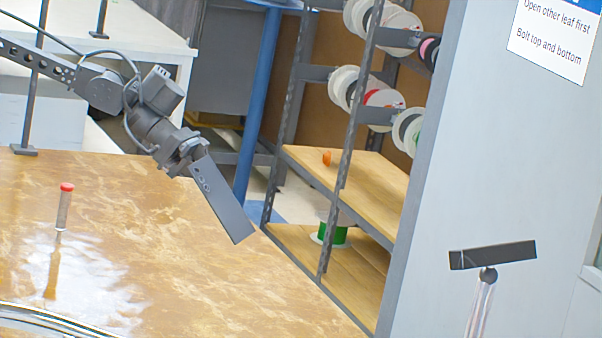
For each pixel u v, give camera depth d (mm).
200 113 6715
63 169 3584
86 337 1659
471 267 2000
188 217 3418
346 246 5456
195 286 2998
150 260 3092
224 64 6190
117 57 5139
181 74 5265
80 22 5291
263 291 3048
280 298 3028
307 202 6398
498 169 2726
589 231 2456
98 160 3715
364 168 5368
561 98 2558
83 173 3585
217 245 3268
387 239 4667
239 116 6794
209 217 3449
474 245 2786
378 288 5092
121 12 5630
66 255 3024
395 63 5556
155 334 2720
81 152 3753
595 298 2435
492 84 2764
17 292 2785
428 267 2938
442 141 2919
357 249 5461
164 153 2515
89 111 6953
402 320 3022
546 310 2559
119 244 3149
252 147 5812
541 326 2570
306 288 3116
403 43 4937
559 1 2581
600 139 2449
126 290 2902
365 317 4796
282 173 6423
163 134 2527
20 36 4956
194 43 5242
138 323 2755
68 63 2537
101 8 5075
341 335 2899
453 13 3009
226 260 3185
